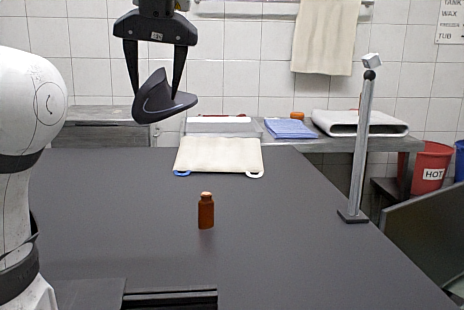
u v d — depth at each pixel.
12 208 0.445
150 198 1.096
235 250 0.839
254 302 0.676
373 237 0.903
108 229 0.919
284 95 2.252
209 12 2.094
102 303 0.612
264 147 1.616
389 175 2.446
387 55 2.234
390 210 1.517
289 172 1.325
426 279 0.749
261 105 2.258
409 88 2.298
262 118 2.229
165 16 0.565
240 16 2.112
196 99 0.685
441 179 2.141
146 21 0.573
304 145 1.737
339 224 0.963
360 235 0.911
